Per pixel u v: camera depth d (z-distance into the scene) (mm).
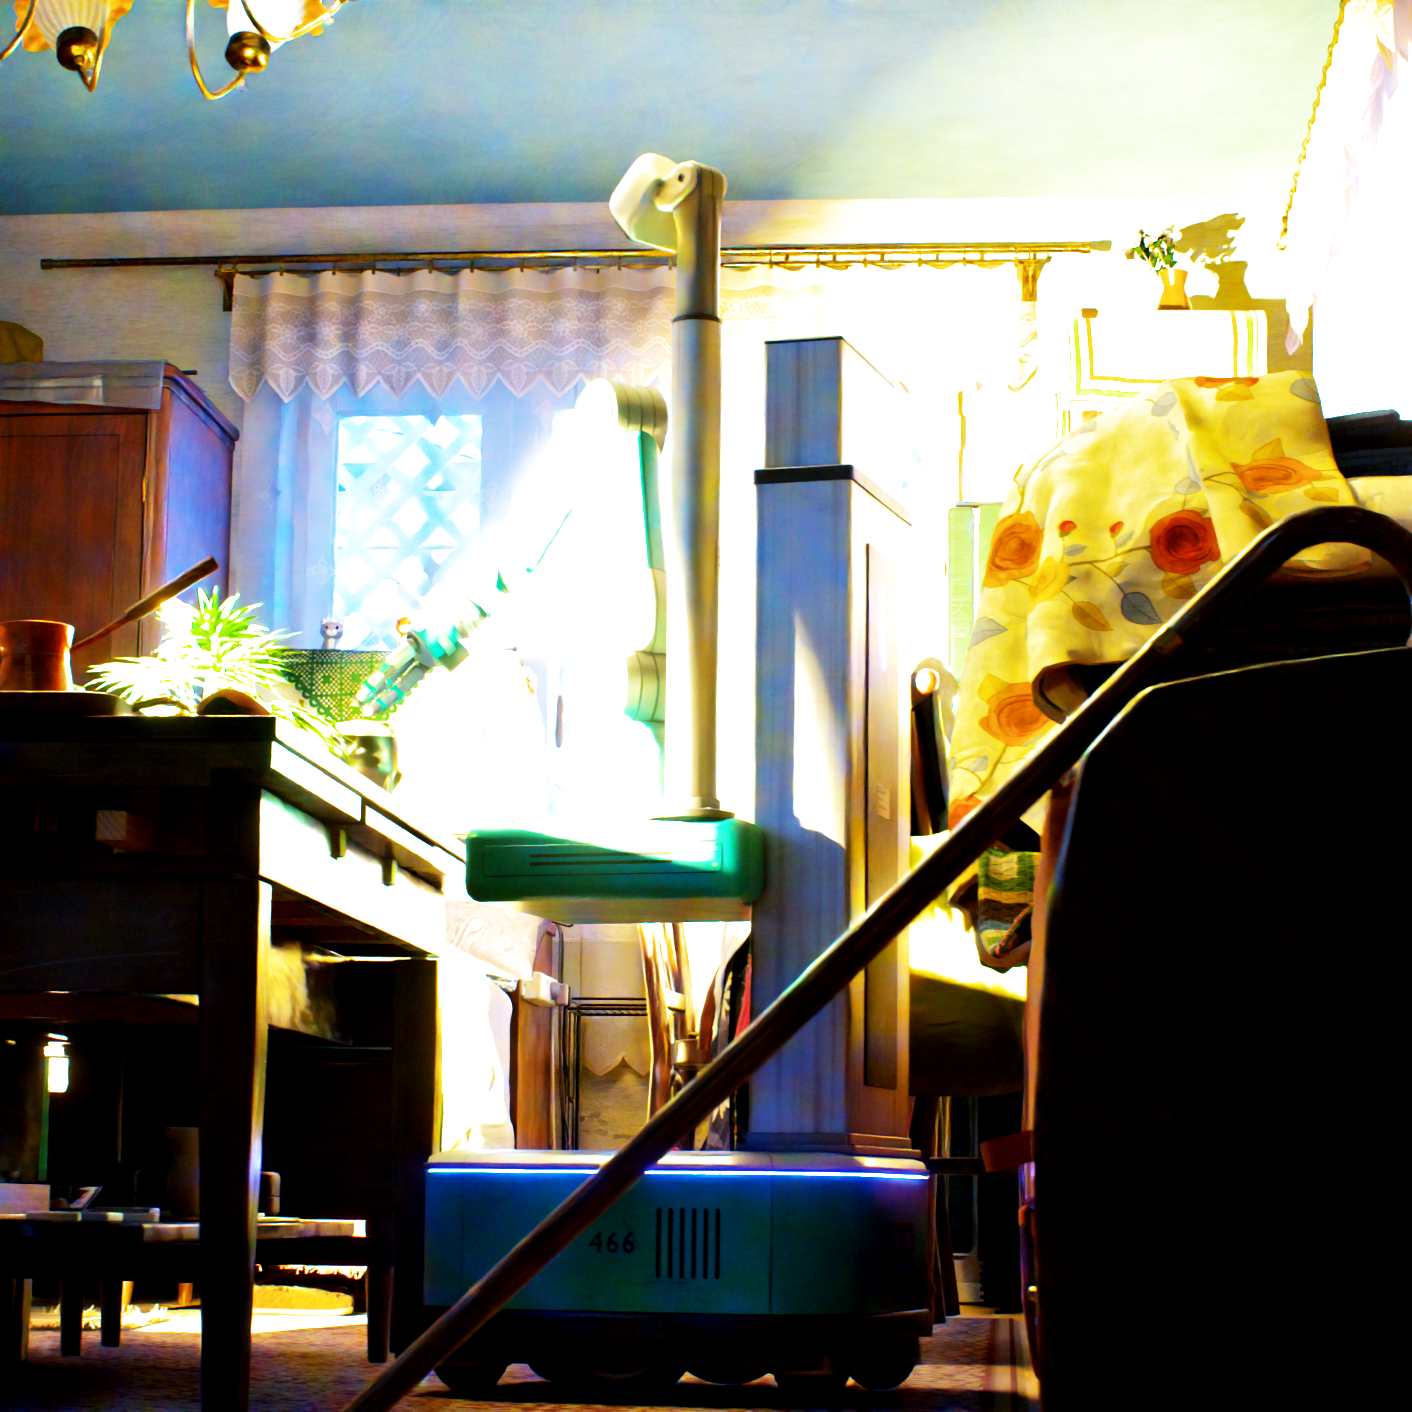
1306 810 1771
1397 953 1756
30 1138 3771
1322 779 1772
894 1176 3399
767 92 6687
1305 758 1774
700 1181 3259
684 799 3340
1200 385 3301
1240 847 1771
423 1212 3812
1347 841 1766
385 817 3388
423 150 7076
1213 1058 1756
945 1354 4457
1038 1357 1747
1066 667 3096
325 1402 3204
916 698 4192
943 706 4214
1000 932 2870
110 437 6843
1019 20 6255
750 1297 3230
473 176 7255
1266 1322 1734
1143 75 6550
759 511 3433
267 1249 3830
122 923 2938
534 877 3375
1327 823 1769
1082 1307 1743
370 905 3446
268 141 7018
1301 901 1764
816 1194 3255
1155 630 3071
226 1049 2908
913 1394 3480
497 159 7135
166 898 2938
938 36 6349
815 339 3455
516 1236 3306
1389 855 1764
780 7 6205
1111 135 6925
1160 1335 1738
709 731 3359
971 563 6647
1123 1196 1749
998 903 2904
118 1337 4311
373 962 3878
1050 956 1772
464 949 6054
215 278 7524
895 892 1855
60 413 6858
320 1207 4041
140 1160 4047
